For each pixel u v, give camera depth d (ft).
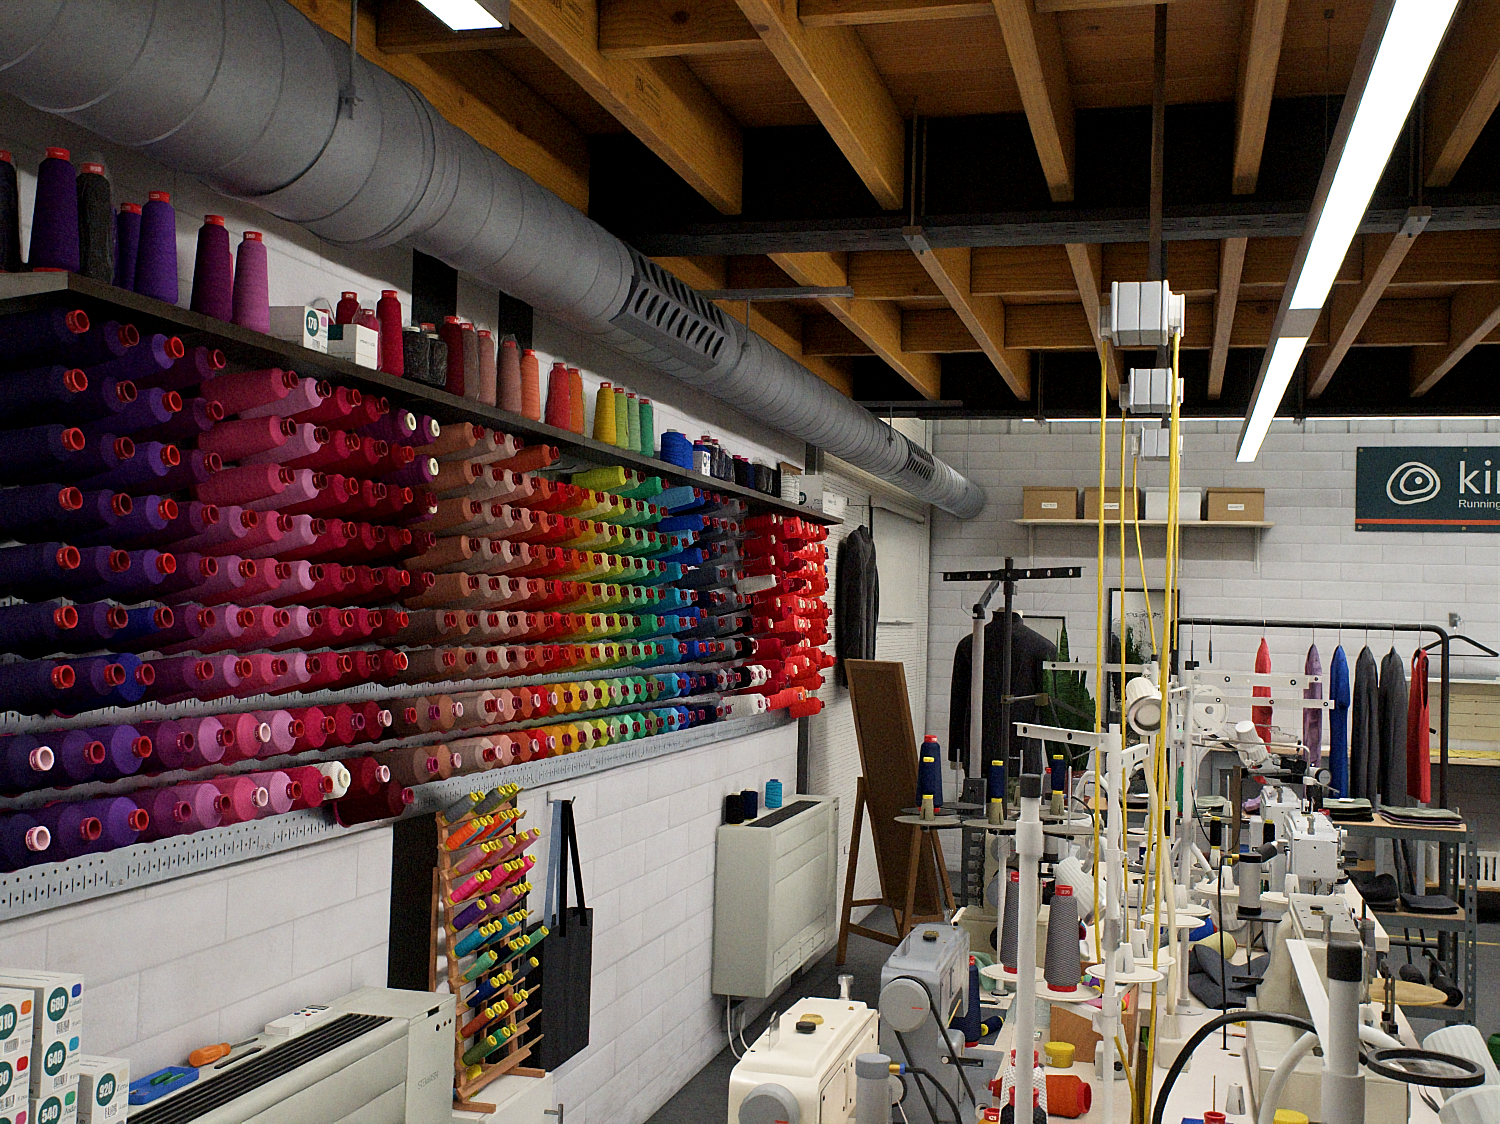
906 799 23.287
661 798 16.618
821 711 23.573
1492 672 30.575
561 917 13.294
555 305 11.198
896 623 29.670
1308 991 3.692
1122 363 20.932
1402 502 31.069
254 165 7.337
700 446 15.895
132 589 7.444
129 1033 8.230
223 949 9.020
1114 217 10.886
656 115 10.139
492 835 11.650
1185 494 31.253
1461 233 14.487
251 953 9.293
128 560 7.133
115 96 6.394
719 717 16.985
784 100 11.427
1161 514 31.355
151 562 7.381
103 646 7.478
